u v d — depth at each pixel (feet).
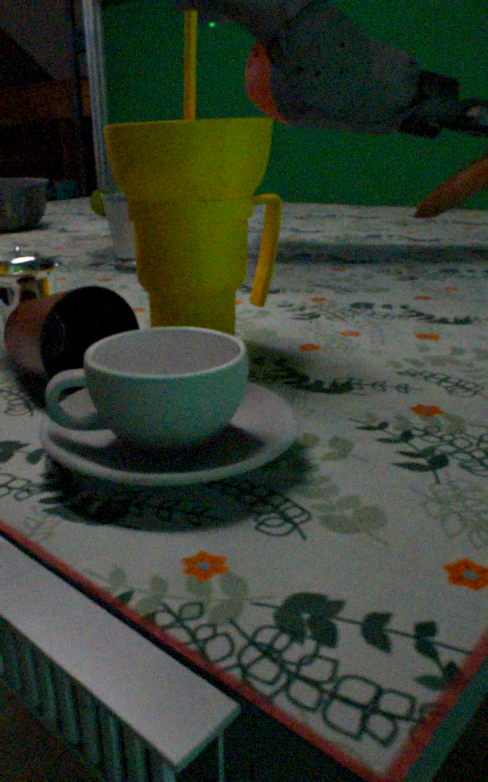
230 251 1.577
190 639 0.753
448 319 1.936
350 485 1.061
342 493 1.039
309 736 0.625
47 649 0.761
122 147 1.468
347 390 1.447
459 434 1.218
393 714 0.645
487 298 2.145
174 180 1.446
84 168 7.977
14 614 0.821
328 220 4.157
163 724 0.657
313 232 3.700
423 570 0.851
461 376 1.496
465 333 1.800
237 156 1.440
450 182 2.599
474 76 4.090
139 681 0.710
